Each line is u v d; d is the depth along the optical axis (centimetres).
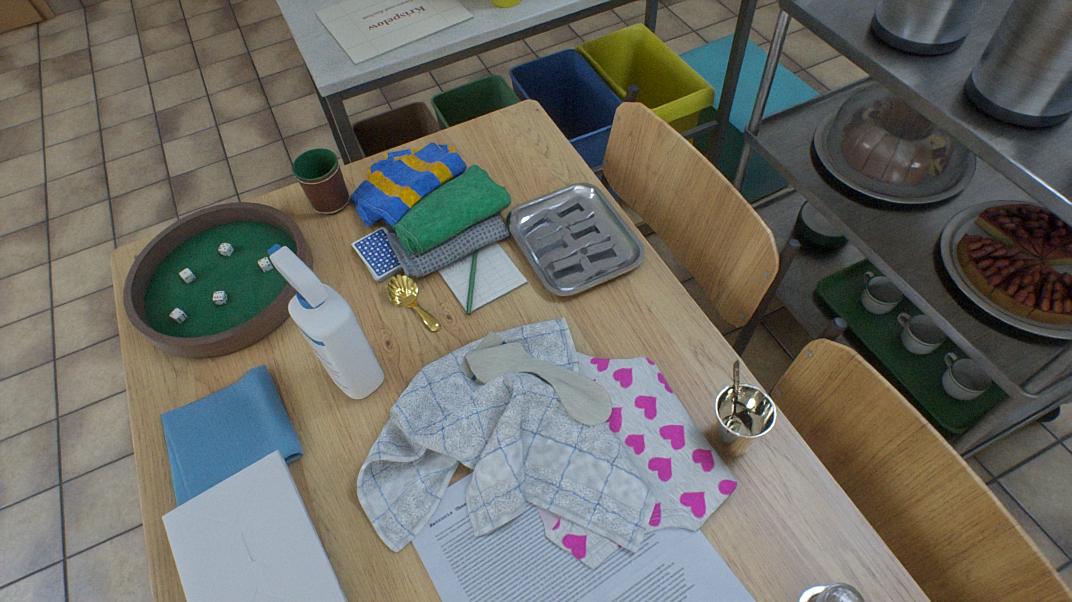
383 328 97.2
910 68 108.4
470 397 83.5
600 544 76.9
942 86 105.3
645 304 96.7
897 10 107.6
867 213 132.4
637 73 192.1
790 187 207.6
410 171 111.0
